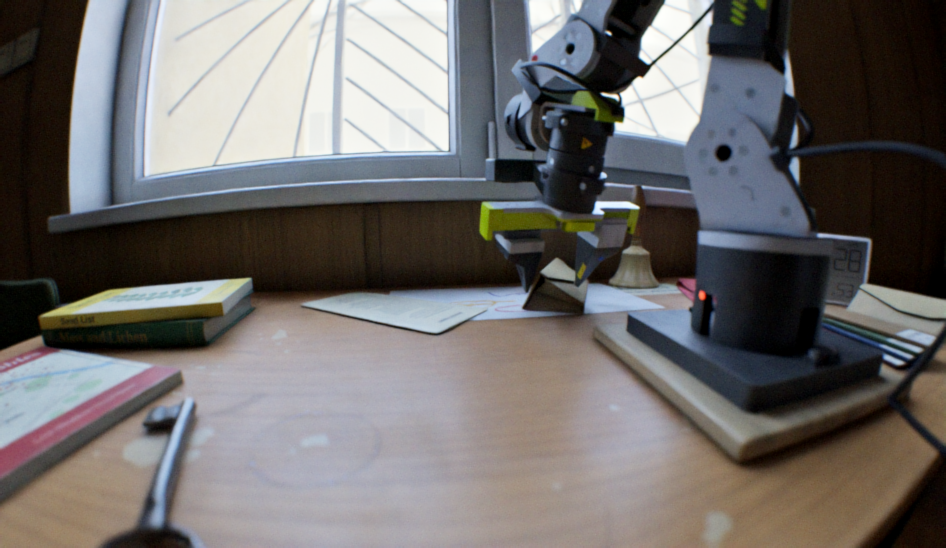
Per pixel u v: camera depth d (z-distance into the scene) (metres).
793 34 0.583
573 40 0.259
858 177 0.693
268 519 0.099
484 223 0.337
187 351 0.253
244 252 0.530
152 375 0.181
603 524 0.098
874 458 0.085
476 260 0.582
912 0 0.637
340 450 0.144
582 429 0.157
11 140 0.397
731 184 0.175
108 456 0.111
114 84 0.527
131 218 0.452
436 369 0.236
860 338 0.195
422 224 0.561
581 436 0.152
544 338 0.294
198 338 0.262
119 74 0.530
